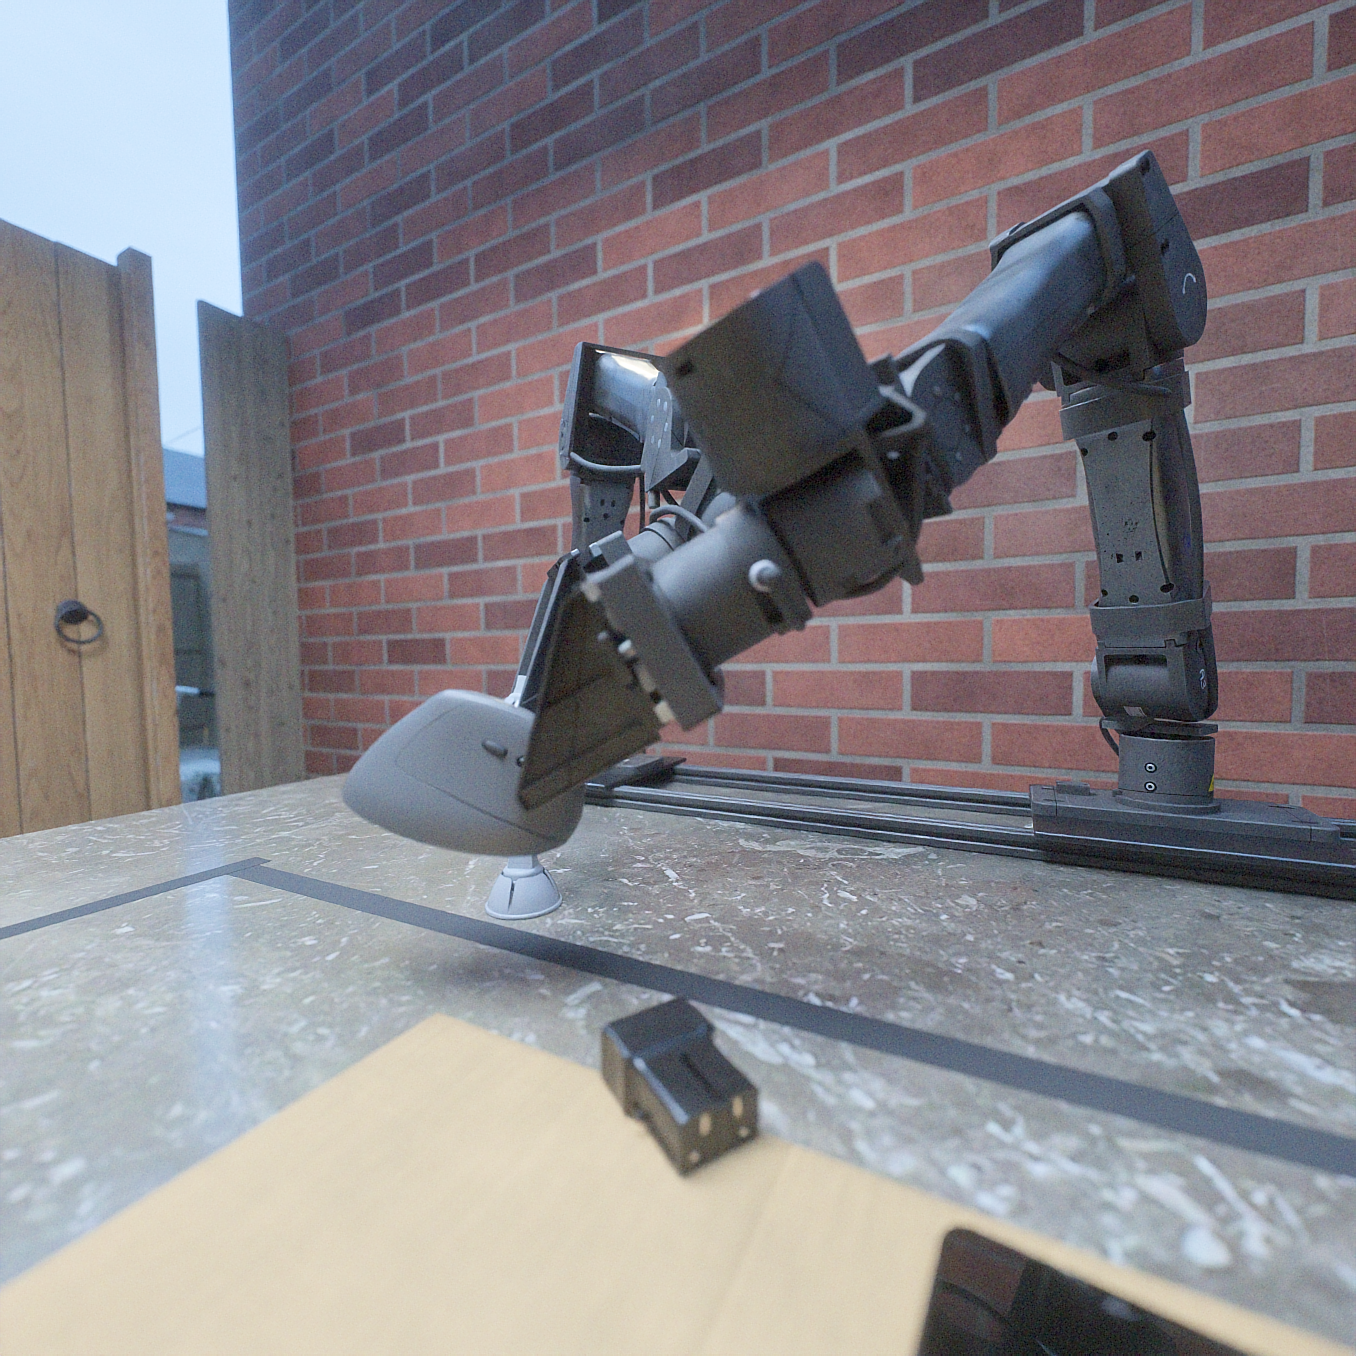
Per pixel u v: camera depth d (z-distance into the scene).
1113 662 0.492
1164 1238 0.175
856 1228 0.174
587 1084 0.234
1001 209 0.876
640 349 1.165
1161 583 0.447
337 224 1.563
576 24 1.197
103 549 1.365
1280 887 0.416
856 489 0.252
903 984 0.308
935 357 0.288
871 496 0.251
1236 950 0.337
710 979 0.315
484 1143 0.206
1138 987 0.302
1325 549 0.736
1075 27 0.826
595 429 0.632
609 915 0.394
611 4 1.158
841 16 0.965
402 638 1.524
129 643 1.407
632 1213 0.180
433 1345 0.146
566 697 0.279
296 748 1.726
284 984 0.317
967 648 0.925
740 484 0.251
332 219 1.571
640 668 0.265
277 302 1.699
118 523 1.388
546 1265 0.165
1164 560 0.444
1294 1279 0.163
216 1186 0.191
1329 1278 0.163
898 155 0.936
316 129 1.583
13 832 1.248
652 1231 0.174
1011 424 0.883
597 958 0.338
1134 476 0.435
